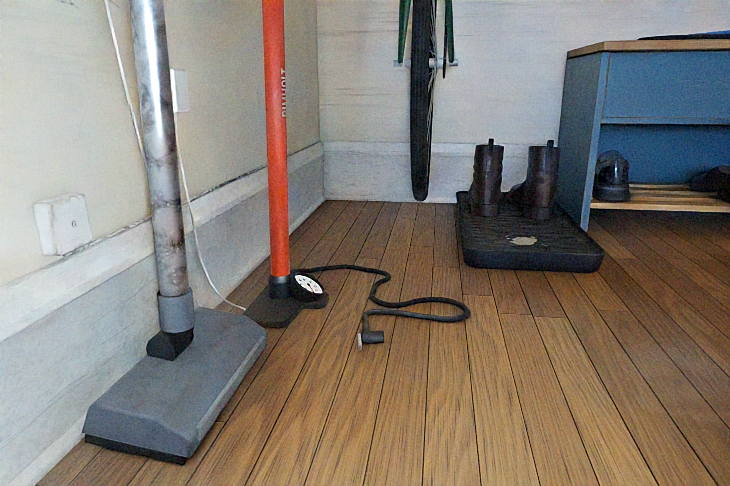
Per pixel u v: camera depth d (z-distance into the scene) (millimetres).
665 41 1158
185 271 606
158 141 549
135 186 687
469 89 1625
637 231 1384
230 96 985
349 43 1636
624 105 1231
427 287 1001
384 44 1622
